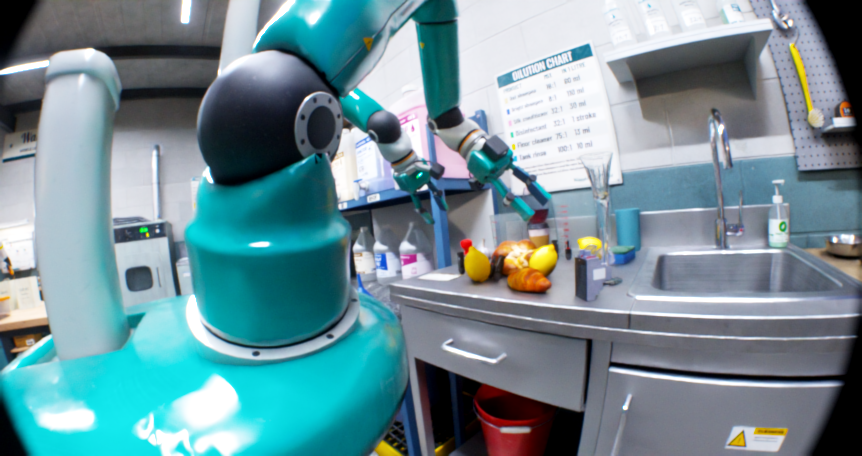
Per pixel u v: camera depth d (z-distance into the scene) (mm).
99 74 167
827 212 294
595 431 402
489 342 554
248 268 155
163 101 2471
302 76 155
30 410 54
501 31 1051
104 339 177
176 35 1677
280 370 163
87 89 157
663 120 680
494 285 622
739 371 228
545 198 475
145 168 2390
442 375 1594
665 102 662
